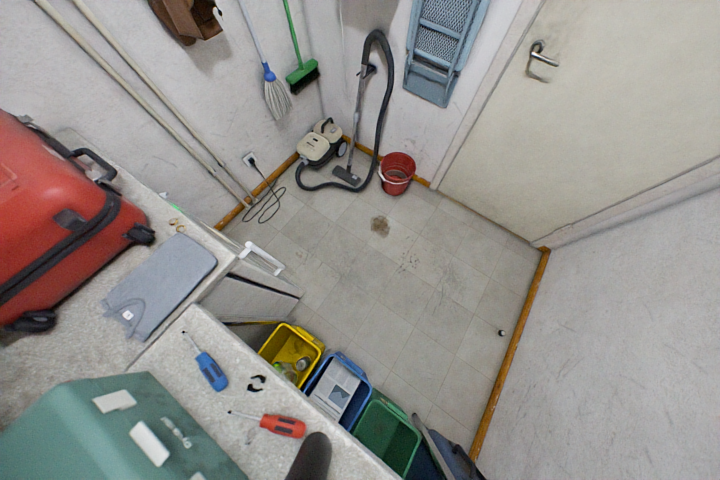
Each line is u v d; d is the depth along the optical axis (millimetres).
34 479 307
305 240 1593
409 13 975
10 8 582
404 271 1536
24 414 335
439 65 1069
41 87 683
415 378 1290
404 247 1606
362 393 1113
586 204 1183
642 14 649
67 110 748
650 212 1042
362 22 1118
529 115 1013
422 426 1062
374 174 1849
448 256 1594
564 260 1396
